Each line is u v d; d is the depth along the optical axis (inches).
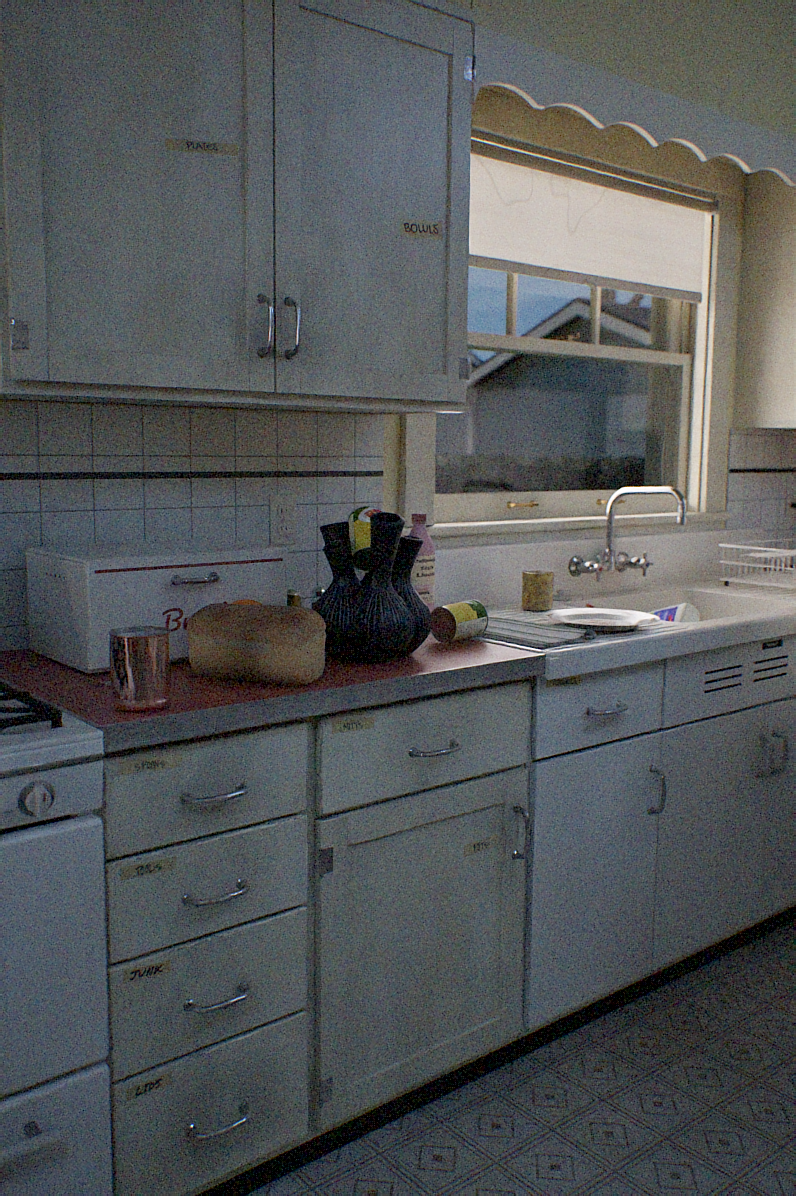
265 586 79.05
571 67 95.00
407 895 76.06
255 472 92.11
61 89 66.40
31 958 55.76
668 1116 82.78
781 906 109.06
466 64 86.27
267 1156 71.16
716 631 93.98
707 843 99.18
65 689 67.50
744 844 103.28
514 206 109.23
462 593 105.71
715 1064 89.90
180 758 62.78
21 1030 55.84
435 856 77.41
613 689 87.88
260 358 77.13
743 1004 99.75
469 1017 81.56
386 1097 76.47
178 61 71.06
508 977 83.45
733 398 136.29
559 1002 87.82
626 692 89.02
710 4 106.59
